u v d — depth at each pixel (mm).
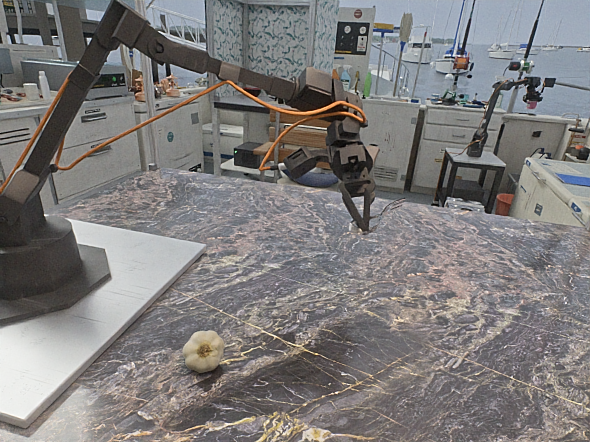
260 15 3313
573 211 1851
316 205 967
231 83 521
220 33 3043
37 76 2104
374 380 457
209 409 408
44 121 514
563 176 2223
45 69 2069
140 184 1034
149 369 453
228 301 581
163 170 1159
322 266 692
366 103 3403
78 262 581
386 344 515
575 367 498
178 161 2982
